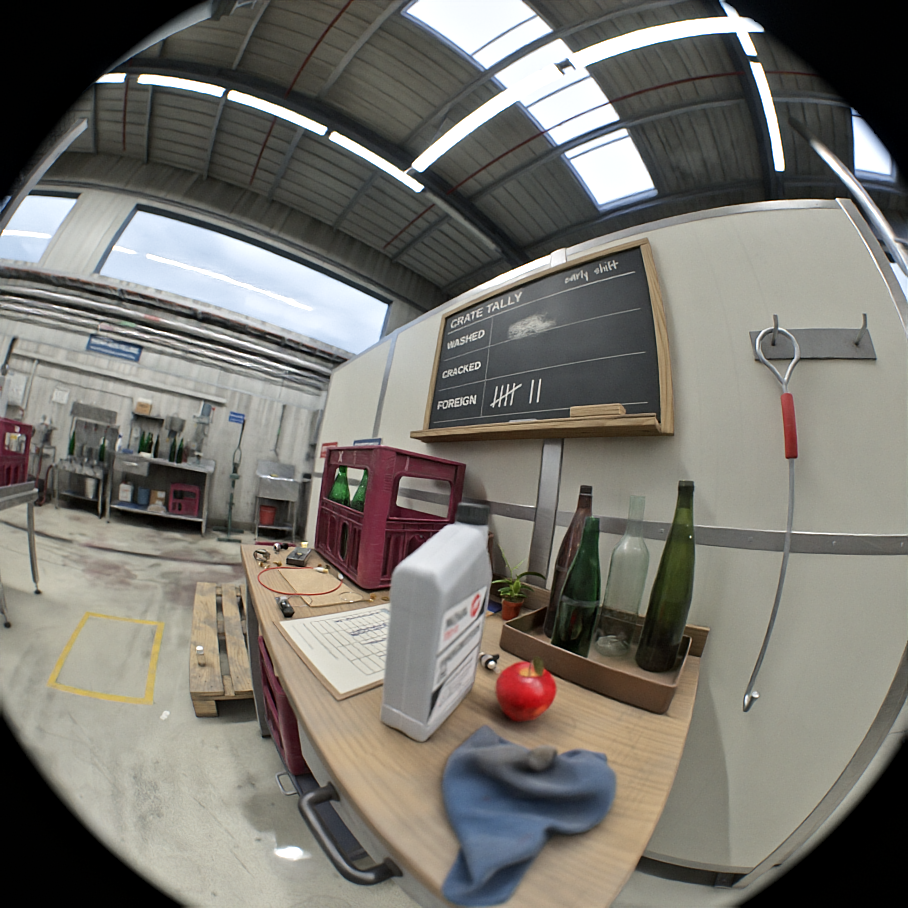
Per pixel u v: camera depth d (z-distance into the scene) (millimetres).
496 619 602
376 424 1467
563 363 742
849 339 228
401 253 5001
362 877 77
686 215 505
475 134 2477
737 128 1044
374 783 159
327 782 193
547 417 754
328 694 274
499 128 2340
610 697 312
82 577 864
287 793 393
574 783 136
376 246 4911
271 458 3977
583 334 708
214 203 2700
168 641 920
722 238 440
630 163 2458
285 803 414
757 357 400
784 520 340
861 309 189
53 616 418
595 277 695
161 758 313
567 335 743
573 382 713
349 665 344
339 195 3559
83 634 519
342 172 3084
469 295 1112
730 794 191
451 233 4516
